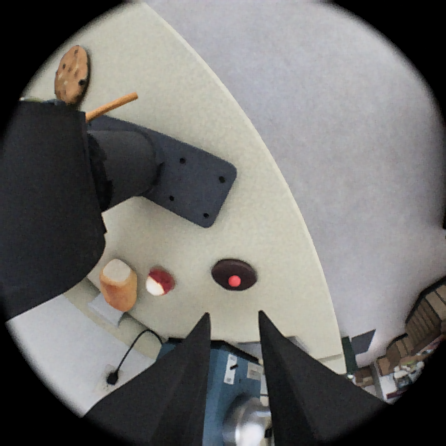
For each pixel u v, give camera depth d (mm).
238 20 449
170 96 100
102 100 103
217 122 107
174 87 95
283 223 142
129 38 67
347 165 797
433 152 499
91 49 68
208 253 180
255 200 136
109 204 84
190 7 399
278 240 153
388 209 847
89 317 307
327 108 657
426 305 985
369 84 487
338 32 360
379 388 2507
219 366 269
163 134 115
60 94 85
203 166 118
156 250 197
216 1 368
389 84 429
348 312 1582
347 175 828
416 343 1098
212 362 280
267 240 155
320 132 744
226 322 273
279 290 193
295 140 807
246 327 273
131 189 97
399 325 1731
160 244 189
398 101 461
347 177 835
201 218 144
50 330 197
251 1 350
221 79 689
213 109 102
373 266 1136
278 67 594
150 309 327
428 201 683
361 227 980
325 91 606
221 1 367
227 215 149
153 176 118
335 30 358
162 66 85
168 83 93
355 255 1118
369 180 797
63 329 231
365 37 312
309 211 1019
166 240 183
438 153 478
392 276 1149
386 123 573
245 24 461
